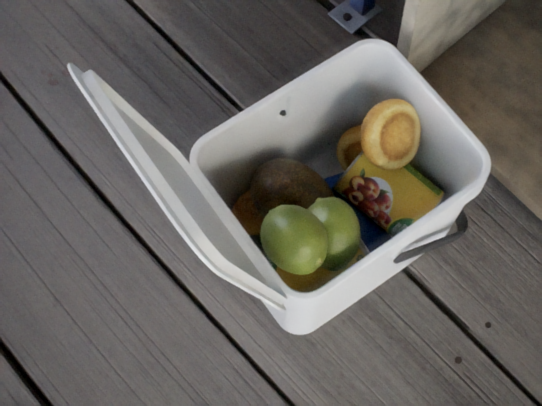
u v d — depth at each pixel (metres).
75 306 0.948
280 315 0.874
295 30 1.094
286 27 1.096
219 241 0.648
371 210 0.910
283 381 0.909
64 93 1.061
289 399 0.905
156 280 0.959
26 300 0.951
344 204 0.804
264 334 0.931
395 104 0.864
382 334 0.929
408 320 0.935
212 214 0.741
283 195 0.858
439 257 0.965
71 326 0.938
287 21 1.100
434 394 0.900
